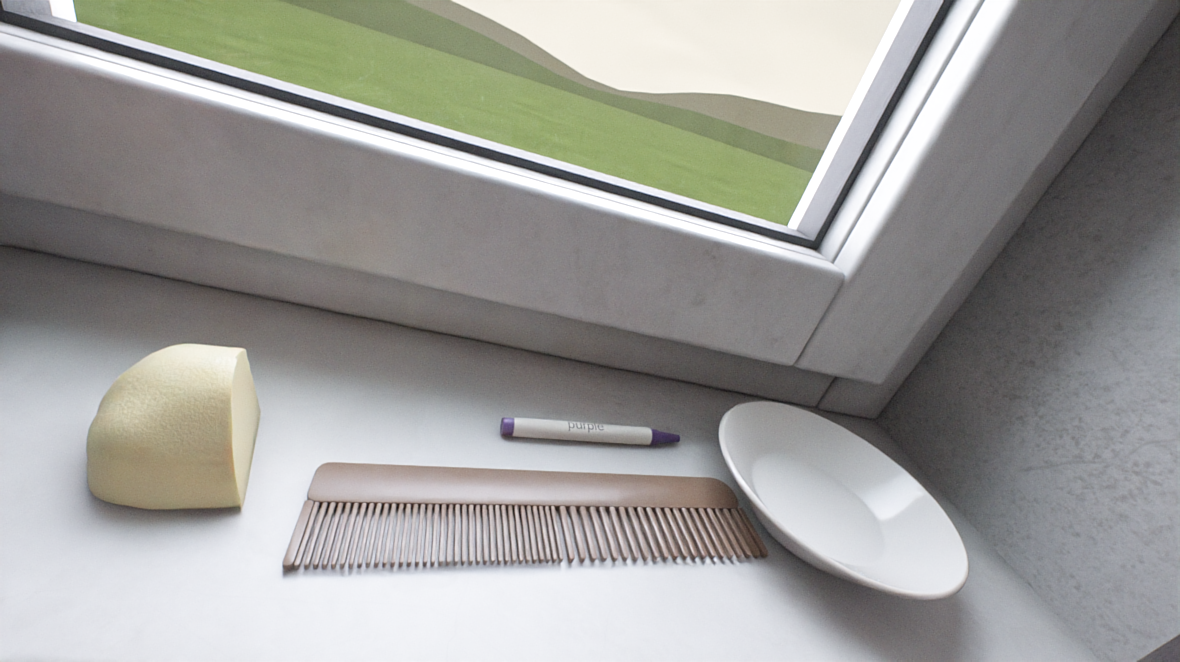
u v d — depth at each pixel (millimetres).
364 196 203
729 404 289
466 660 129
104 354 185
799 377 299
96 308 206
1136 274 208
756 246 233
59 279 216
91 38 197
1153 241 205
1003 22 189
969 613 196
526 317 263
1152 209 207
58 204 196
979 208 227
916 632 180
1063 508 216
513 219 213
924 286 246
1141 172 214
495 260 222
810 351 263
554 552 162
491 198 207
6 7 191
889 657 167
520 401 234
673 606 160
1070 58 196
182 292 233
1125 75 222
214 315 224
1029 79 199
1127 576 191
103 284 221
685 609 161
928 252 237
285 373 204
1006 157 215
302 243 211
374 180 200
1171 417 189
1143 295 204
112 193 195
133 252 229
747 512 211
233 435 141
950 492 266
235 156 191
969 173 218
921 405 294
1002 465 244
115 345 191
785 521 201
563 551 167
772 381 299
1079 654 194
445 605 140
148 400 137
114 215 200
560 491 185
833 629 171
